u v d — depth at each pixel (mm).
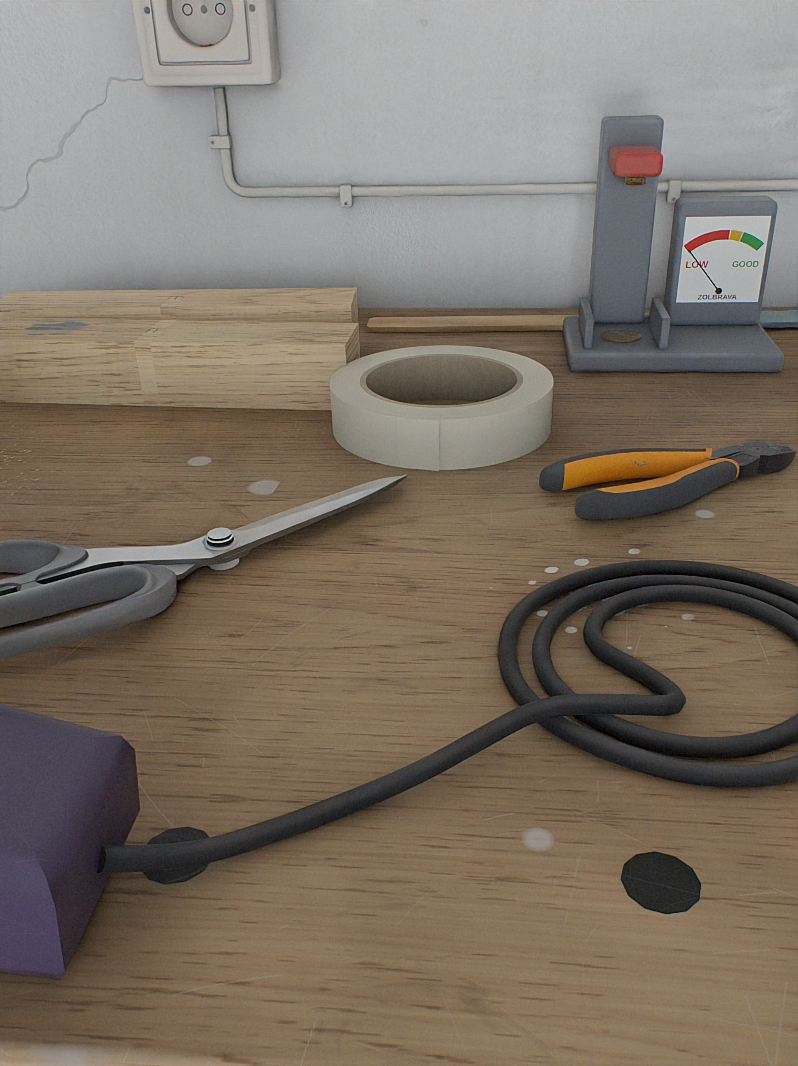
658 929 223
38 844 203
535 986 211
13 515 420
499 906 230
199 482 445
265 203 684
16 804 211
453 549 383
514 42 622
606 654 310
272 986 213
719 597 339
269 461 464
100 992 213
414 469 452
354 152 662
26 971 211
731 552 376
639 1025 203
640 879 236
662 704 281
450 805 259
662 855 242
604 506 392
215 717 295
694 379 551
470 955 218
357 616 342
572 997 209
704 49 614
